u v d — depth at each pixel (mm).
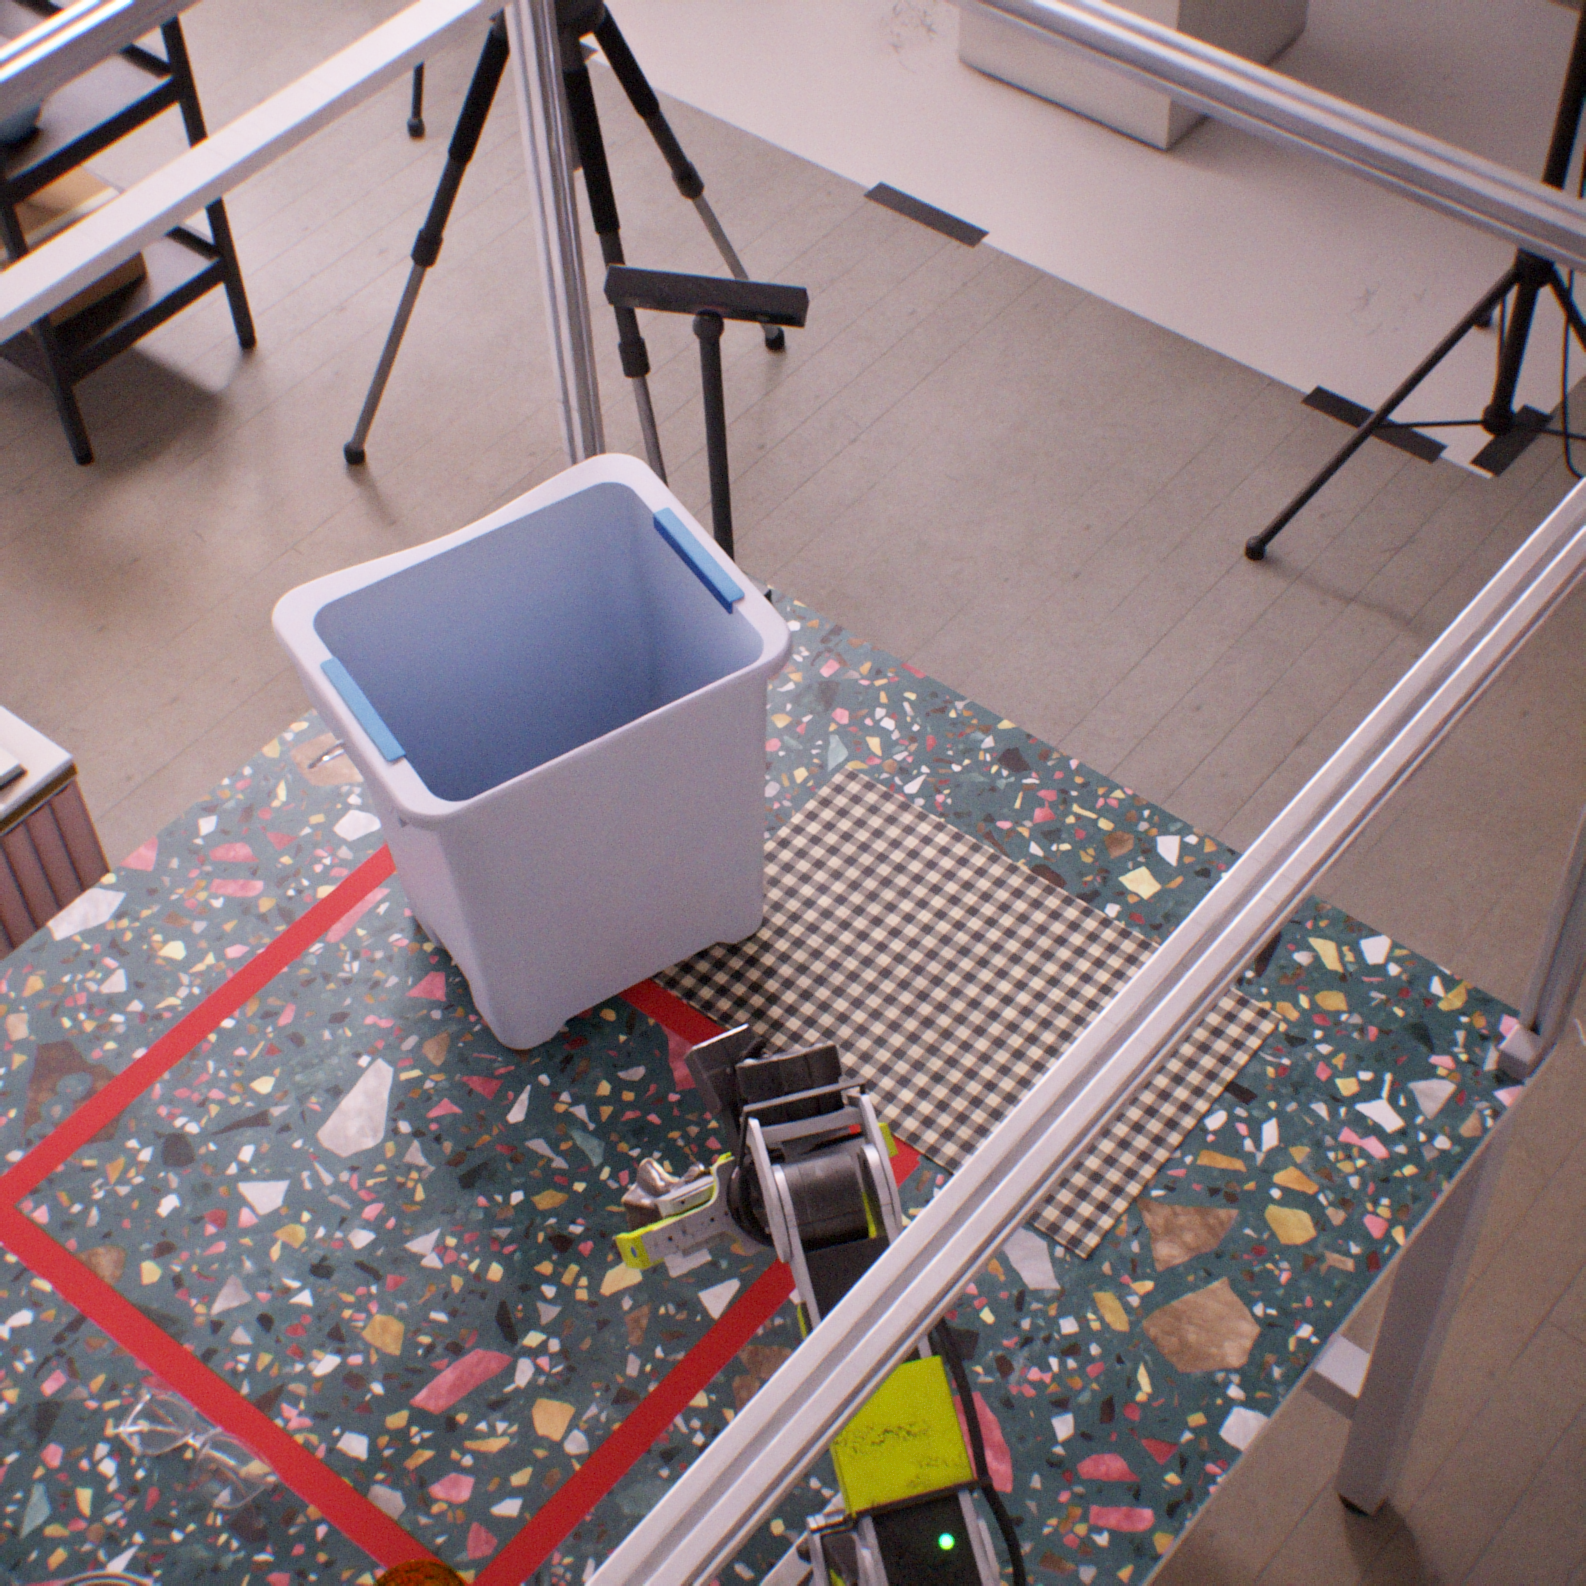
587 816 1981
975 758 2349
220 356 4034
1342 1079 2117
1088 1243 2026
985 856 2275
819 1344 1129
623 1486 1912
